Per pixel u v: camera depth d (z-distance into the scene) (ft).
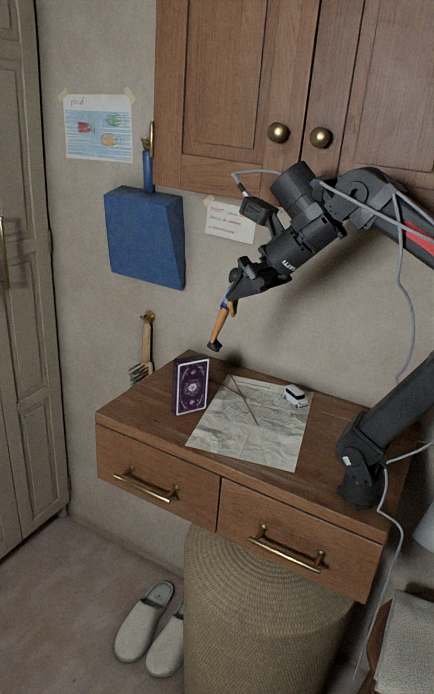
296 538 2.856
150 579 5.336
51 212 4.434
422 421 3.502
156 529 5.371
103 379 4.908
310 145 2.643
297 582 3.283
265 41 2.578
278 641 3.102
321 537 2.766
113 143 3.866
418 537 3.534
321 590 3.285
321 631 3.151
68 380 5.164
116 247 4.064
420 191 2.474
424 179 2.467
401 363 3.421
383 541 2.579
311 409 3.555
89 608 4.960
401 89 2.357
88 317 4.693
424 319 3.242
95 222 4.239
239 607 3.169
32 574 5.249
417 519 3.806
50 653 4.508
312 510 2.726
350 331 3.510
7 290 4.280
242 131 2.796
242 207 2.409
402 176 2.509
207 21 2.663
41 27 3.795
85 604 4.995
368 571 2.697
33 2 3.705
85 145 3.996
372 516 2.653
